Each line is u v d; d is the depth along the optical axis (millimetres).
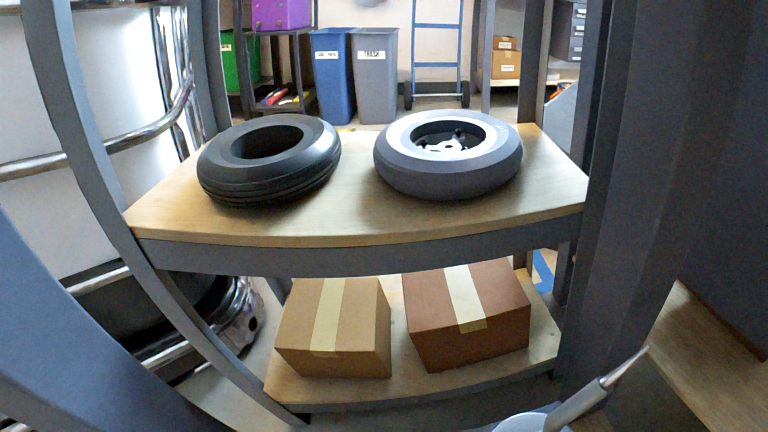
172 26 303
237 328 247
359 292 369
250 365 229
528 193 325
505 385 407
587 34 496
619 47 284
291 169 213
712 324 390
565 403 85
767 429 179
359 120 1557
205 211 146
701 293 326
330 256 197
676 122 139
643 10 159
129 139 140
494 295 398
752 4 141
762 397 231
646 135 159
